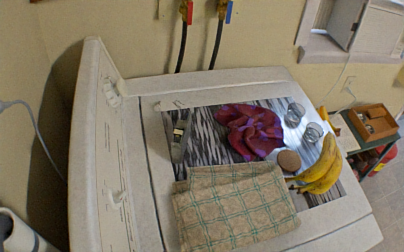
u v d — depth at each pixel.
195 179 0.589
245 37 0.907
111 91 0.622
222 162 0.650
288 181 0.608
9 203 0.392
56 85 0.834
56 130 0.791
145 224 0.529
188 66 0.944
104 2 0.681
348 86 1.255
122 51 0.826
